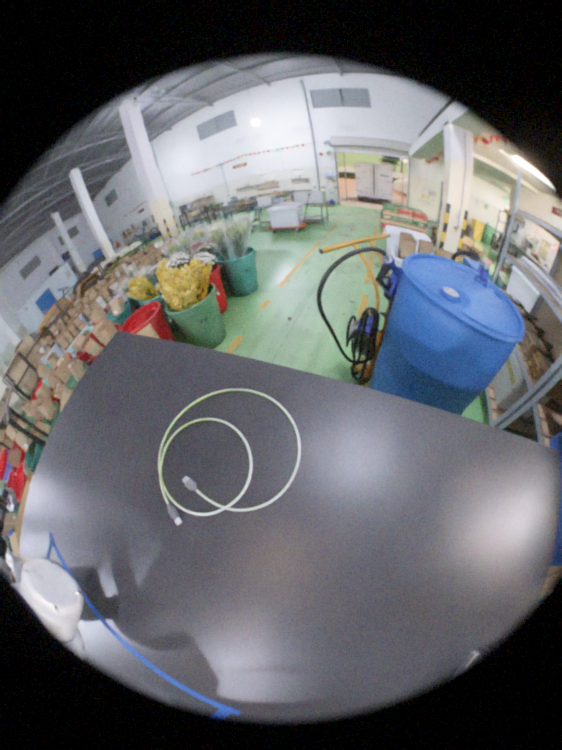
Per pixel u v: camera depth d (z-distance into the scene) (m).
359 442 0.252
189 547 0.198
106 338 1.314
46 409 0.969
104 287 2.235
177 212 8.706
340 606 0.137
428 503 0.188
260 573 0.175
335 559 0.176
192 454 0.274
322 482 0.232
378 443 0.247
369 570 0.159
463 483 0.187
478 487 0.175
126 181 6.147
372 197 6.980
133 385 0.376
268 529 0.208
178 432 0.298
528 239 1.309
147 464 0.271
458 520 0.161
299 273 2.323
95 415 0.349
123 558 0.179
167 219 4.811
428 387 0.585
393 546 0.170
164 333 1.576
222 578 0.172
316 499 0.222
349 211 5.181
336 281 2.114
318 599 0.147
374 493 0.213
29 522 0.170
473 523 0.150
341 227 3.652
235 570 0.179
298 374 0.326
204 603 0.149
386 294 0.750
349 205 6.318
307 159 4.881
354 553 0.176
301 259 2.595
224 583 0.168
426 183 3.784
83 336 1.495
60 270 6.945
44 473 0.269
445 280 0.435
